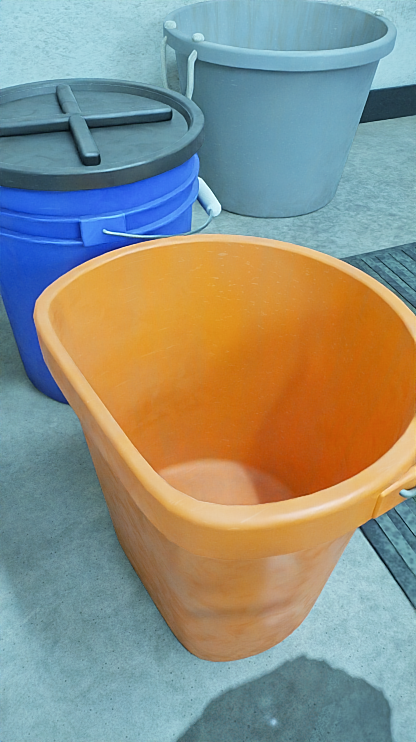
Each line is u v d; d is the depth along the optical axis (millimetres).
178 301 649
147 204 680
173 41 1134
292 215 1317
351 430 622
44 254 695
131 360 662
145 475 390
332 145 1220
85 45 1350
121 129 731
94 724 573
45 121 710
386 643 634
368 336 572
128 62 1409
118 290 607
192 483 775
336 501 377
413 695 597
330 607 663
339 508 377
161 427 743
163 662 617
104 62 1388
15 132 706
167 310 652
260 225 1297
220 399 737
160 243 606
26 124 705
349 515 389
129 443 410
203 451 789
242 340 682
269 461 770
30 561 699
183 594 506
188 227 792
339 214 1339
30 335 811
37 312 518
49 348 486
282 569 459
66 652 623
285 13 1377
